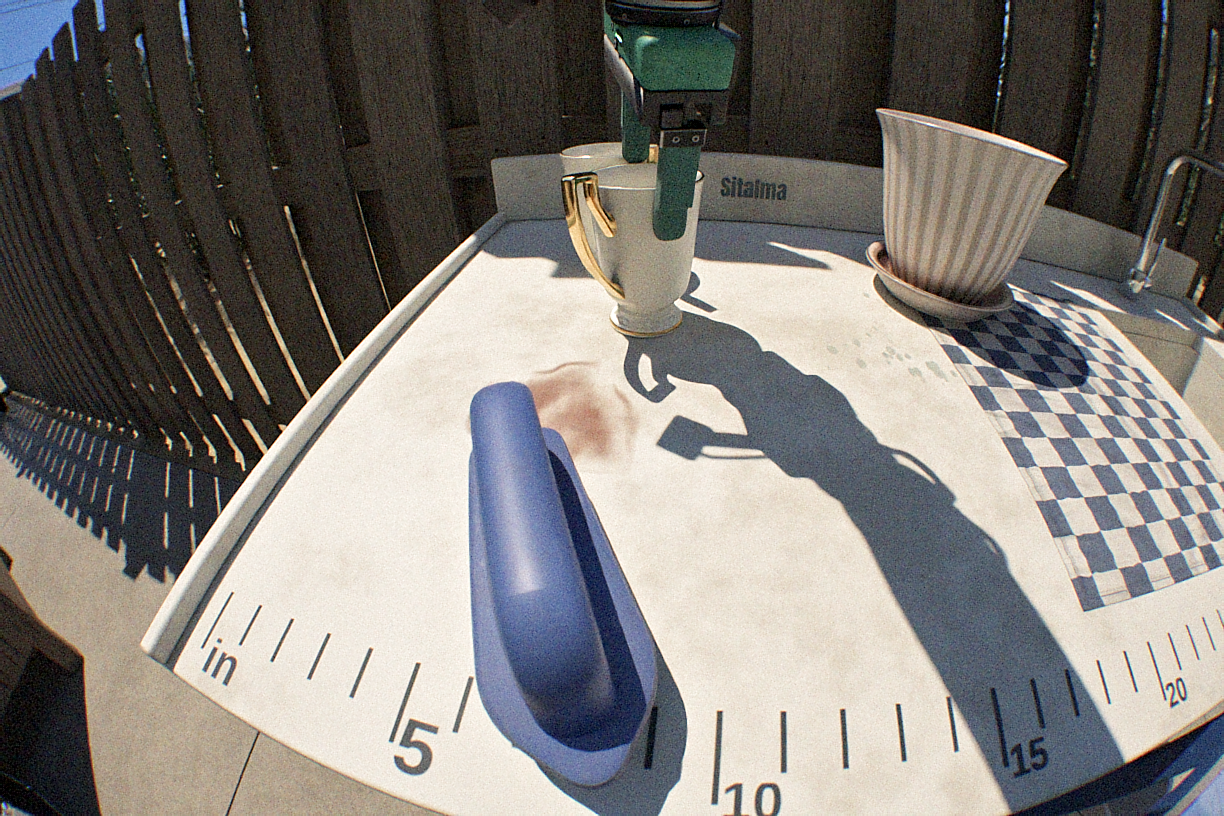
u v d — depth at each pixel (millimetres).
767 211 558
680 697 156
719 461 254
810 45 524
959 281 334
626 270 317
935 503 216
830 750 131
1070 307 395
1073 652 131
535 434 159
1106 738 91
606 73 601
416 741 140
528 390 182
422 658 170
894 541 202
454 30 614
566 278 452
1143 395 262
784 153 638
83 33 446
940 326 357
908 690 143
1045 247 488
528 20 556
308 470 258
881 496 225
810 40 519
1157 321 380
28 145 642
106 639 822
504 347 357
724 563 204
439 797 123
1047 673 128
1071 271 491
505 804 123
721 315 381
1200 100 310
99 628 843
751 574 198
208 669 148
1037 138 505
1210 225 421
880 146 605
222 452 1503
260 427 1320
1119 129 426
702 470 250
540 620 106
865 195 518
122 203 803
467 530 224
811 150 626
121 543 1143
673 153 229
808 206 543
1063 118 500
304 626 176
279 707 142
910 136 294
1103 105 416
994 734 117
